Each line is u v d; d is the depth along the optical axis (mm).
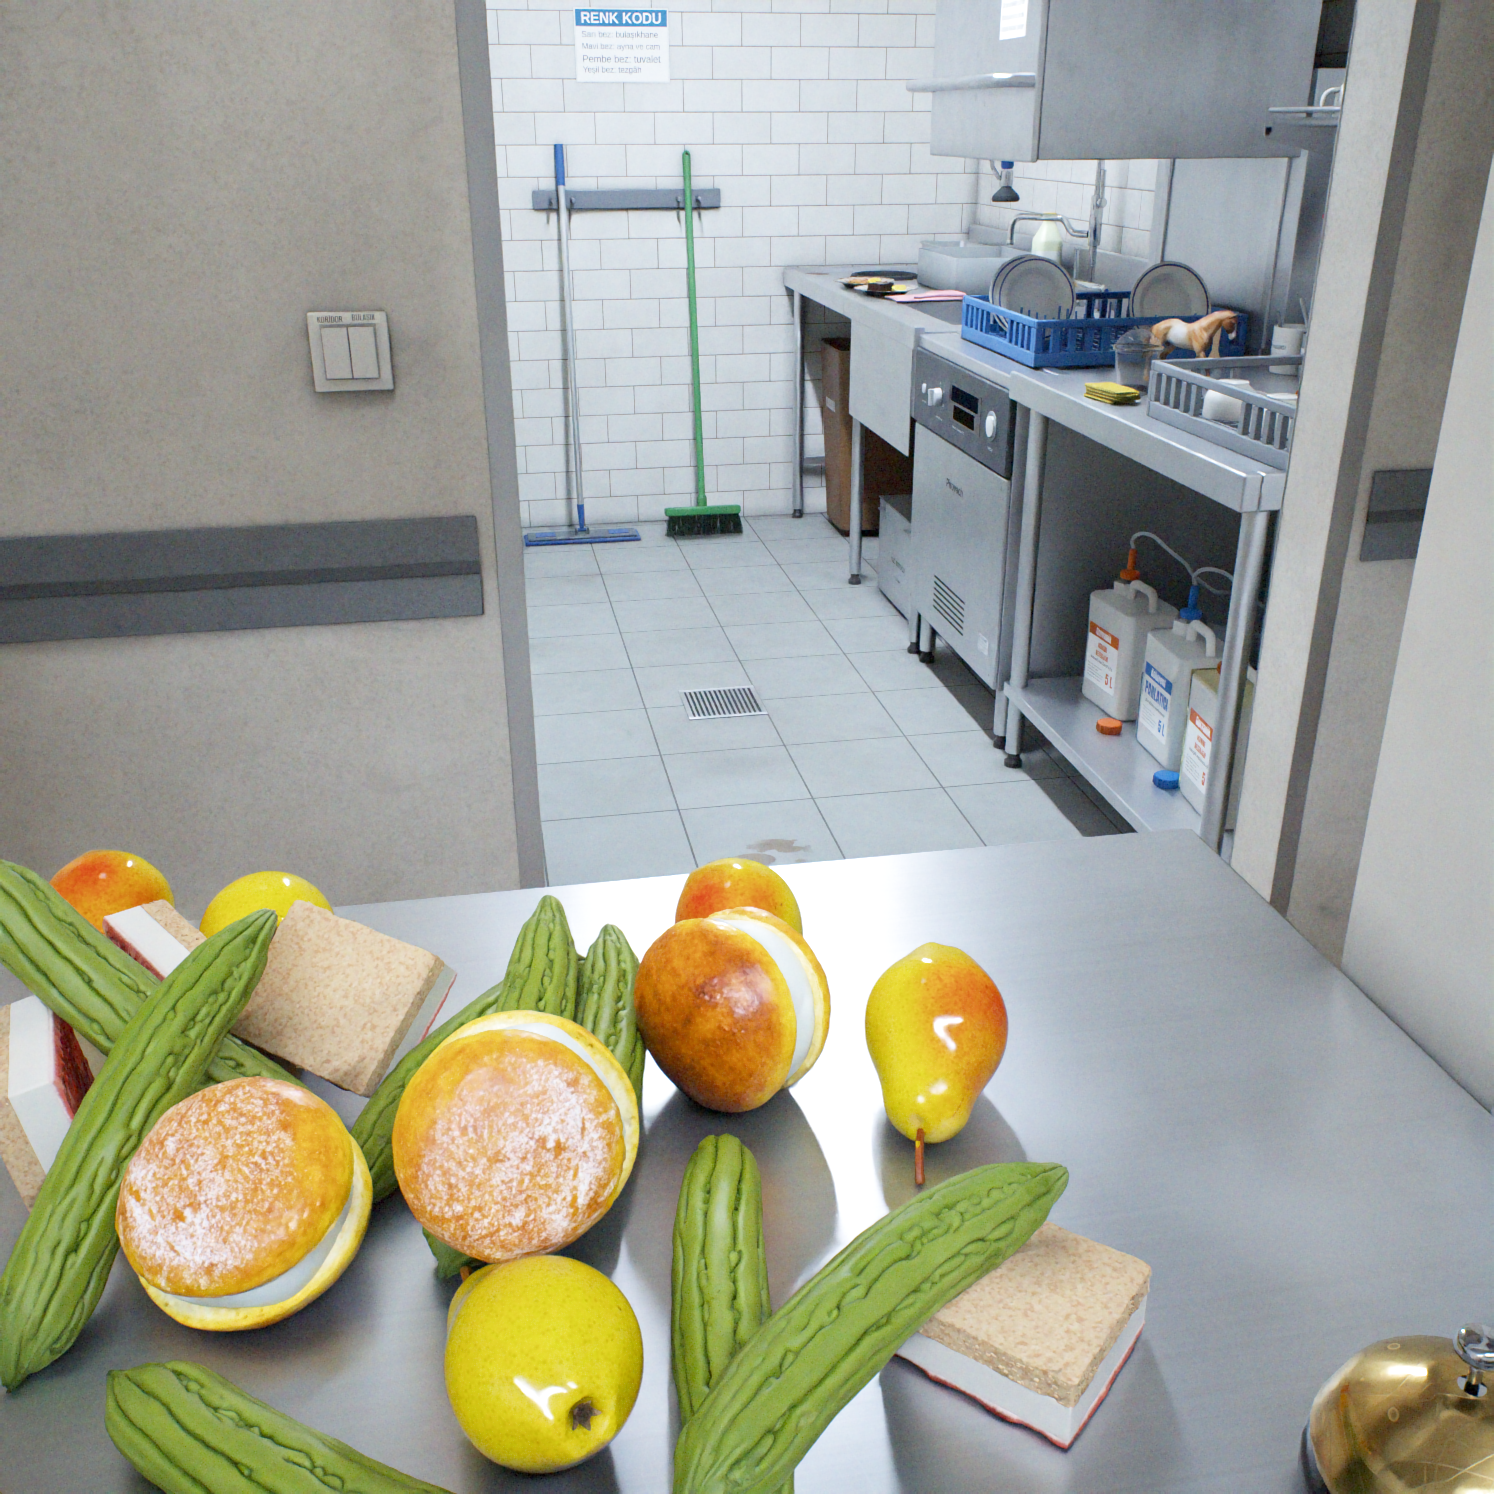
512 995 633
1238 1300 538
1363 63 1760
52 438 1565
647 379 5196
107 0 1421
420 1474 470
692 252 4976
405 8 1470
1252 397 2299
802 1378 433
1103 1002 719
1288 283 3103
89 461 1581
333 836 1804
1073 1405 470
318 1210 508
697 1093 623
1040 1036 692
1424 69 1688
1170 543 3287
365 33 1472
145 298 1529
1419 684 674
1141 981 736
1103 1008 714
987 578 3324
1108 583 3297
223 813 1765
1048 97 2863
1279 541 2021
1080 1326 489
